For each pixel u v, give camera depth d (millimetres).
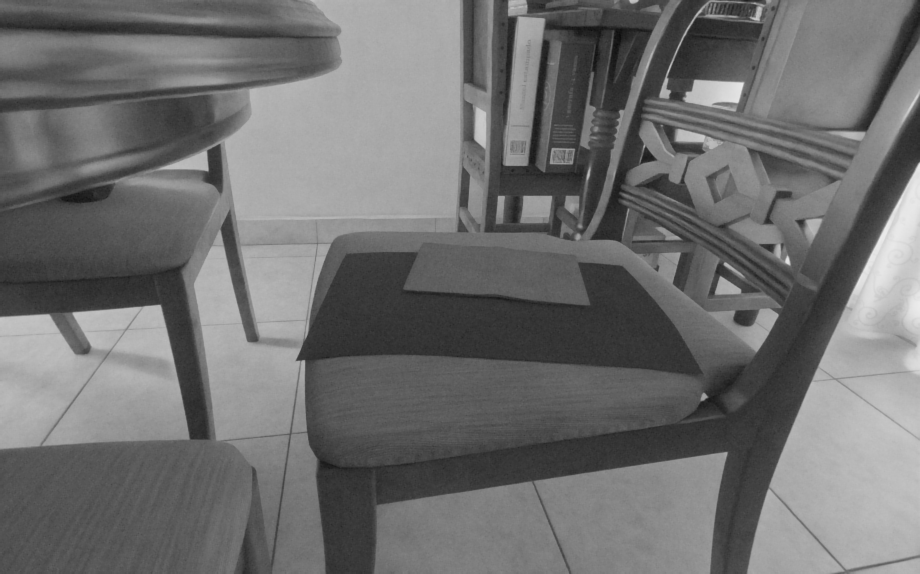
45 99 156
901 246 1378
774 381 458
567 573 768
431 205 1907
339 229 1863
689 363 479
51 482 310
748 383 471
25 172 228
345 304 536
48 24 152
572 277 612
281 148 1702
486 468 419
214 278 1567
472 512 855
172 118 303
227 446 358
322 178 1776
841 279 418
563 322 519
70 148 242
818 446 1058
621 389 440
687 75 1129
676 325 536
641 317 541
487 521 841
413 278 582
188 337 698
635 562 792
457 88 1742
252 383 1123
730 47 1123
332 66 346
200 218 769
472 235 750
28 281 601
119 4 171
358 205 1846
